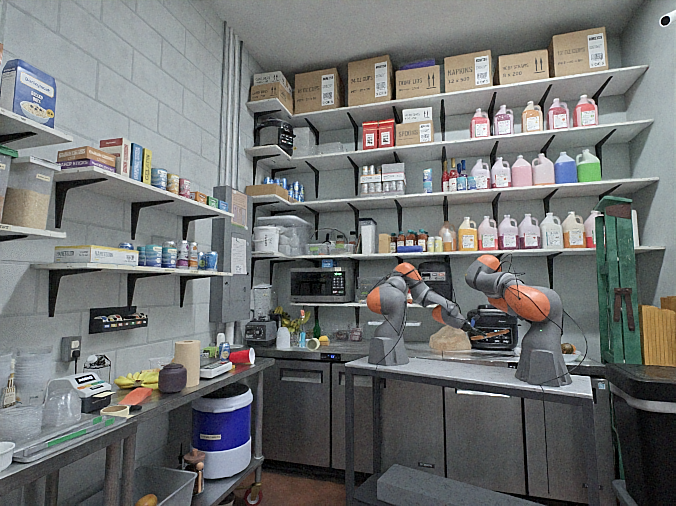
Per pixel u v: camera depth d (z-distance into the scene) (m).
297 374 2.719
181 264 1.970
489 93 3.010
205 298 2.584
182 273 2.000
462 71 3.051
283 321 3.325
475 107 3.244
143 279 2.058
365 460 2.499
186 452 2.354
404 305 2.186
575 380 1.765
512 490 2.240
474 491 1.961
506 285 1.906
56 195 1.605
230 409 2.014
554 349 1.719
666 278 2.521
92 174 1.503
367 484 2.224
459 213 3.292
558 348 1.728
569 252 2.790
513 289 1.845
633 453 1.629
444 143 3.001
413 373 1.942
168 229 2.258
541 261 3.072
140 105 2.075
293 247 3.447
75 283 1.679
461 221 3.281
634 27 2.833
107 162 1.552
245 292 2.889
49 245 1.573
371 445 2.497
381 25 2.952
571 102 3.125
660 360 2.051
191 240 2.460
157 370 1.970
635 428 1.582
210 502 1.805
